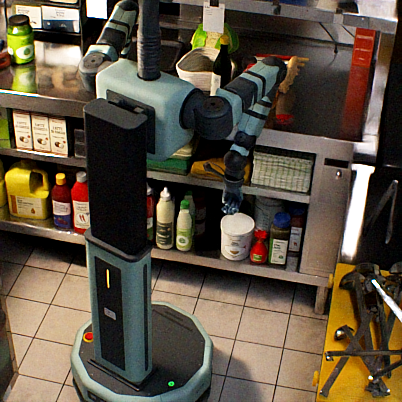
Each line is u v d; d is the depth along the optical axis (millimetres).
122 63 2391
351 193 2760
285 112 3032
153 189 3513
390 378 2107
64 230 3497
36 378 3163
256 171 3132
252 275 3680
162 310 3148
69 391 3119
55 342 3317
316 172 3032
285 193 3140
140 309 2627
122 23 2577
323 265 3296
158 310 3147
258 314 3491
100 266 2579
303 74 3264
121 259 2499
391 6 2738
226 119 2267
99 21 3568
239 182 2554
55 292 3541
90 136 2310
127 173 2304
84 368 2903
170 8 4721
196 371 2916
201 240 3486
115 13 2605
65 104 3058
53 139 3217
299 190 3137
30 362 3223
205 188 3770
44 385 3135
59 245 3781
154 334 3048
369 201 2730
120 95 2322
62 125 3165
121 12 2613
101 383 2853
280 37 3481
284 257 3341
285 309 3520
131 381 2841
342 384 2087
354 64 3337
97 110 2274
